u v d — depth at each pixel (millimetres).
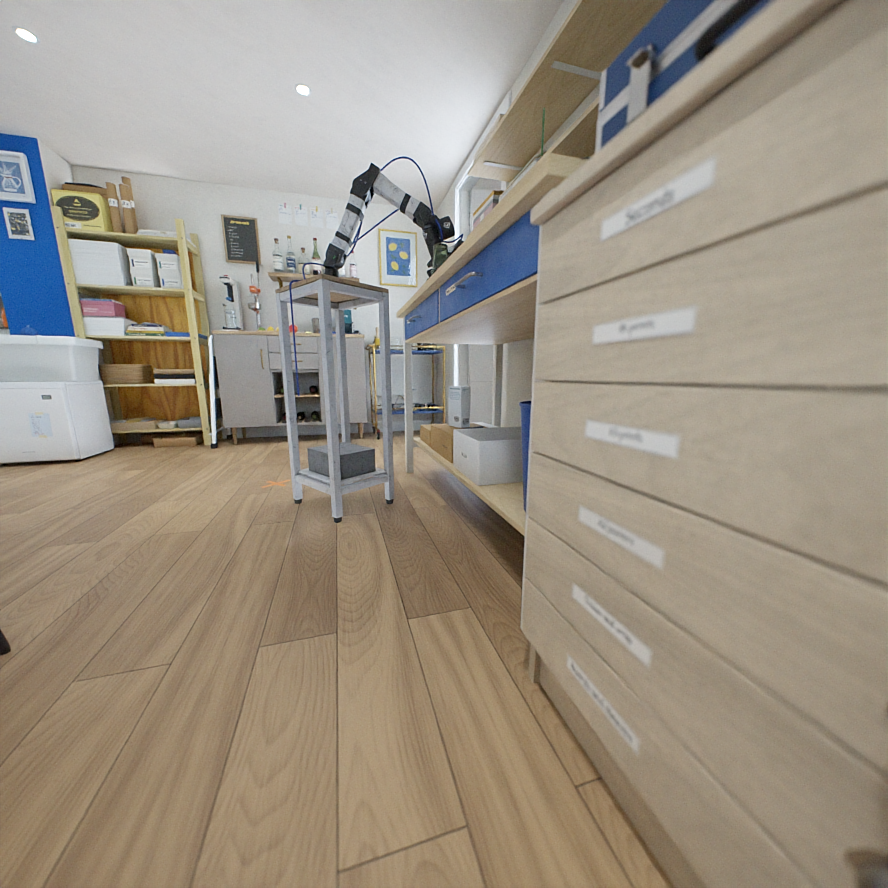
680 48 378
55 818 462
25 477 2023
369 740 560
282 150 2481
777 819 268
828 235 222
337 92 1974
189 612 864
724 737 303
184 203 2871
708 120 288
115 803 478
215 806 474
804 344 237
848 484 220
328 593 938
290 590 951
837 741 235
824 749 238
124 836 444
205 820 460
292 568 1060
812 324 232
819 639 238
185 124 2222
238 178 2832
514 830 449
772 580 262
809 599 242
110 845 435
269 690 649
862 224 208
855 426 216
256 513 1484
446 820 459
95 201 2495
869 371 209
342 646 754
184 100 2029
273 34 1638
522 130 1583
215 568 1061
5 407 2191
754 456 269
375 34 1639
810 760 246
